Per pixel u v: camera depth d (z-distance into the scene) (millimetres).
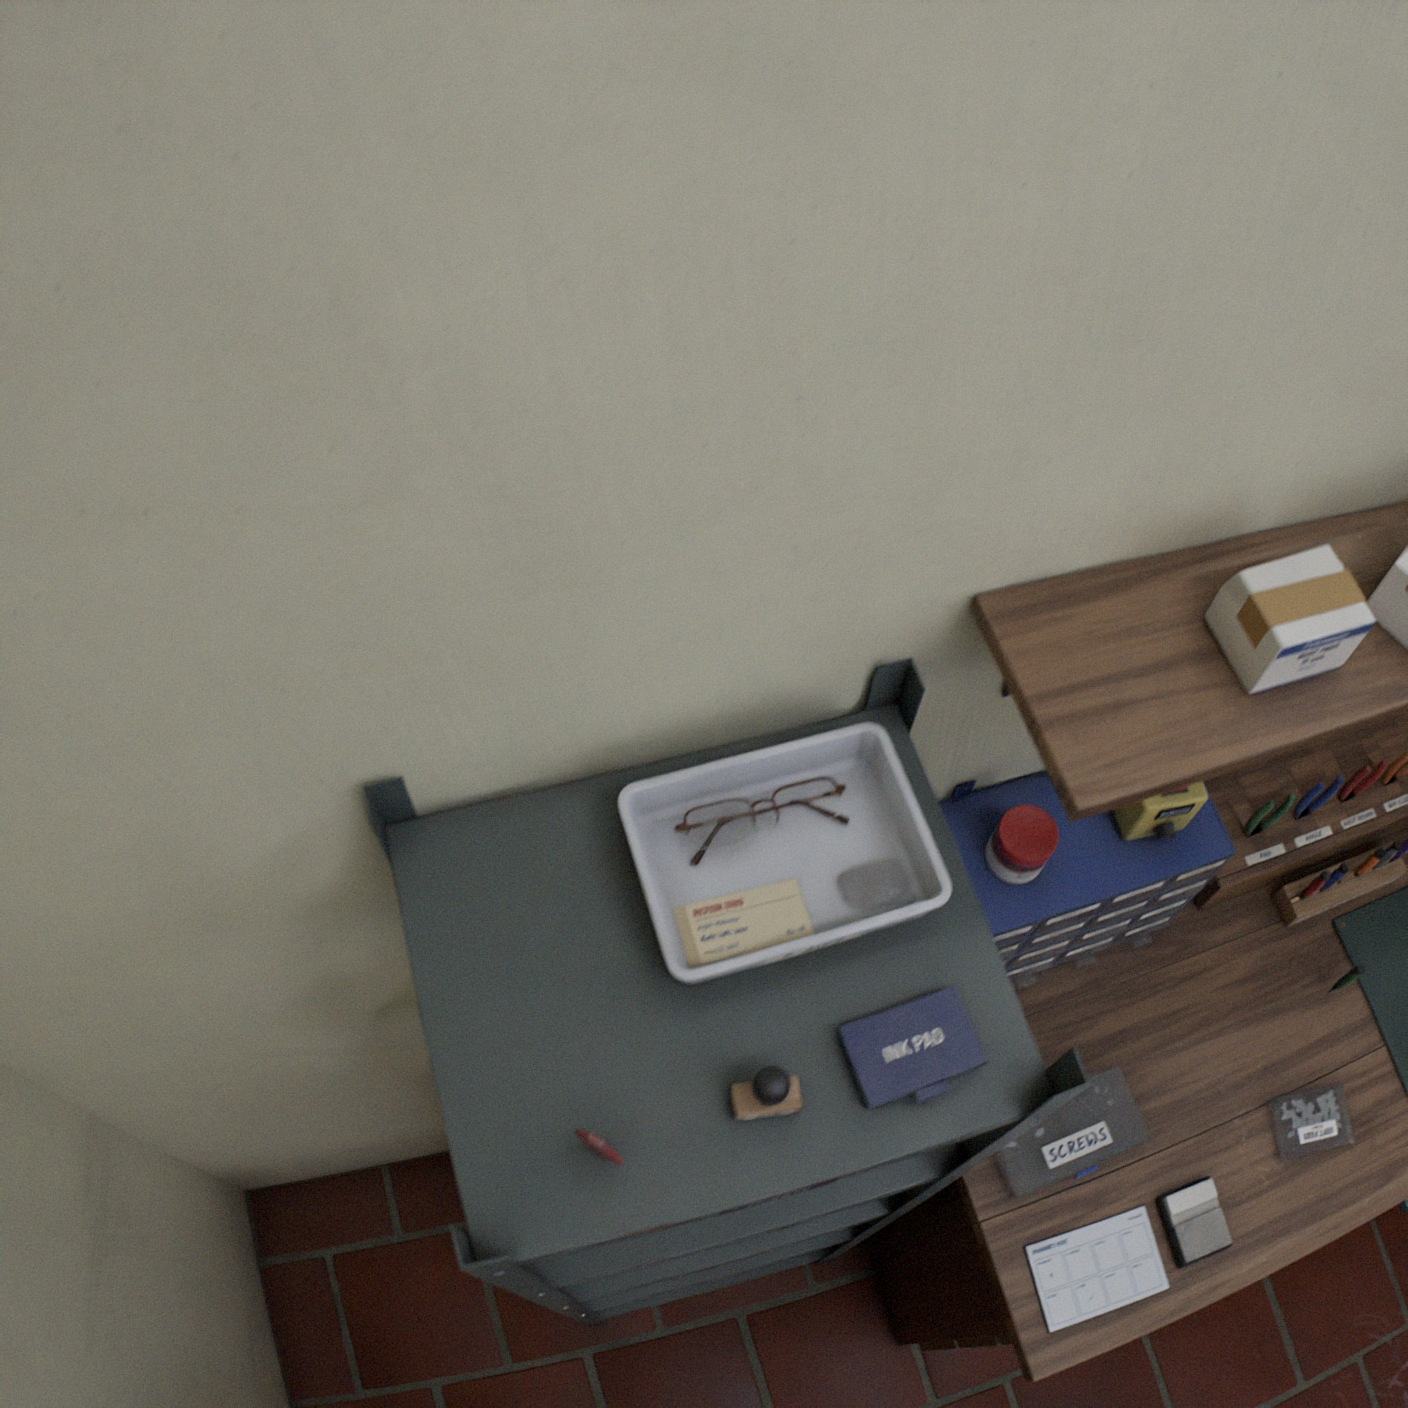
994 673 994
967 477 751
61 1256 1116
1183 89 517
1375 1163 1180
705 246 540
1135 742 805
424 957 844
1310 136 559
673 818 904
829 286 583
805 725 954
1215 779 1373
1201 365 713
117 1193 1344
